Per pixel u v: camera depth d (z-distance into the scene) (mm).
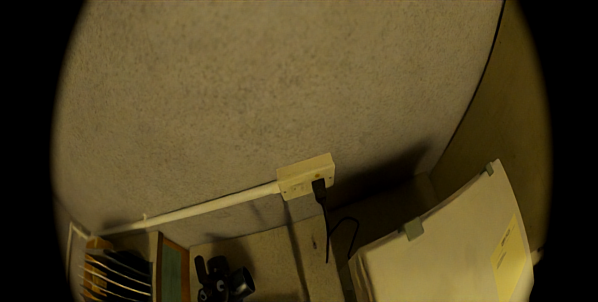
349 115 290
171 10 113
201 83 186
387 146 388
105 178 211
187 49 151
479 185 189
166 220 350
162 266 408
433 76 257
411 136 385
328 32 184
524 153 147
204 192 343
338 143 337
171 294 403
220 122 236
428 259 166
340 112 281
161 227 414
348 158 381
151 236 407
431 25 181
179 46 144
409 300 149
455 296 130
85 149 140
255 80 208
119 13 75
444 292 139
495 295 97
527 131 129
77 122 100
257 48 180
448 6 153
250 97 223
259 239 545
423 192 537
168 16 115
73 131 100
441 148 493
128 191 266
